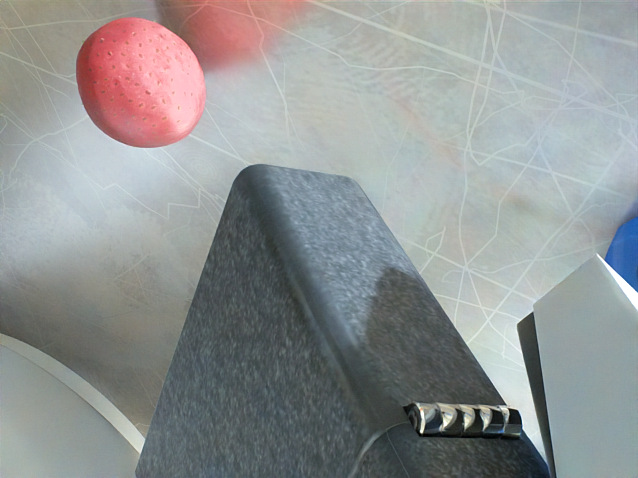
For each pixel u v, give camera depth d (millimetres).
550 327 72
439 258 210
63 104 236
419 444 69
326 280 82
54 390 289
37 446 259
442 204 200
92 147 241
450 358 79
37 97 239
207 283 98
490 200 194
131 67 186
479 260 205
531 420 226
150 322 274
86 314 287
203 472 94
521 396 223
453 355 79
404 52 183
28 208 269
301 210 90
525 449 72
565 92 172
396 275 86
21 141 253
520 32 170
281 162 214
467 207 198
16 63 236
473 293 211
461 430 71
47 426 270
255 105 208
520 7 167
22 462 251
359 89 193
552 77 172
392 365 75
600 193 181
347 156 205
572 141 178
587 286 72
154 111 185
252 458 85
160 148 230
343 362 75
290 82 200
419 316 82
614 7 159
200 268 249
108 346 292
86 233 263
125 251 260
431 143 193
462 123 186
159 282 261
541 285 201
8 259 289
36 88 238
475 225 200
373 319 79
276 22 193
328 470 74
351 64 190
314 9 187
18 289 297
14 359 293
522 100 177
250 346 88
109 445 287
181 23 204
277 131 210
